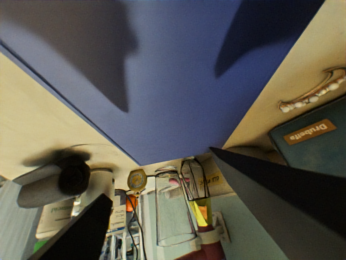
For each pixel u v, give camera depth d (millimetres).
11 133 119
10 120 106
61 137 138
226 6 52
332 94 157
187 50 65
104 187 230
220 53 69
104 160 214
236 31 61
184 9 51
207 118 124
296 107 164
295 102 153
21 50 53
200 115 117
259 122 190
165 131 132
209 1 50
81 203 212
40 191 151
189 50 65
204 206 222
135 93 83
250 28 61
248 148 275
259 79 91
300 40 89
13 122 108
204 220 215
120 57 62
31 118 108
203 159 316
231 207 459
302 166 177
